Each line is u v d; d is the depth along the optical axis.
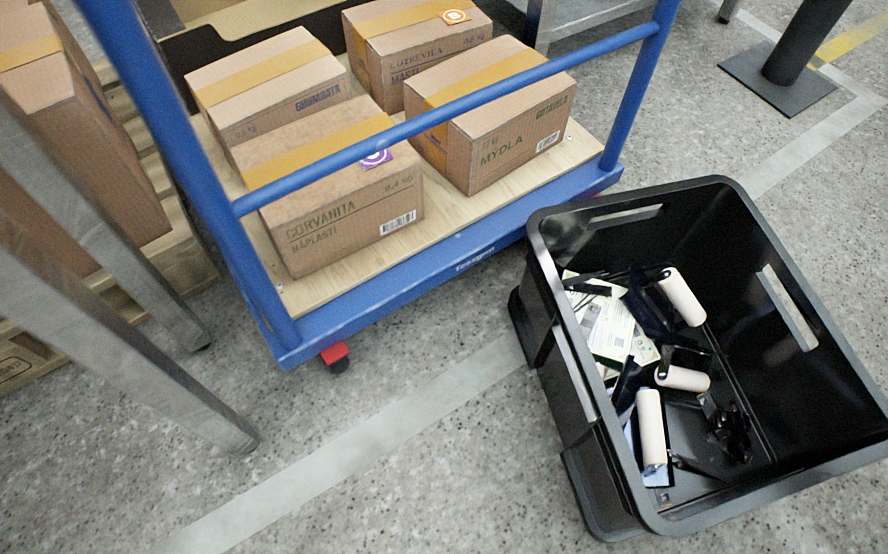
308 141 0.626
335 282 0.658
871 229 0.974
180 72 0.754
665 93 1.183
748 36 1.335
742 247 0.719
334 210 0.592
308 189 0.585
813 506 0.694
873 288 0.897
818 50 1.312
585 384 0.580
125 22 0.248
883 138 1.124
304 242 0.606
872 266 0.925
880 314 0.867
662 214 0.755
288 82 0.688
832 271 0.917
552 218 0.683
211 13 0.986
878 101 1.198
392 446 0.747
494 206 0.726
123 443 0.737
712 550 0.665
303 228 0.585
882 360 0.818
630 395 0.731
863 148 1.104
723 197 0.735
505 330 0.850
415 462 0.736
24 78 0.554
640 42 1.295
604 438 0.552
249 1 1.008
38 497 0.690
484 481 0.722
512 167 0.749
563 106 0.719
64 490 0.696
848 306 0.876
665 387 0.793
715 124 1.130
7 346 0.702
